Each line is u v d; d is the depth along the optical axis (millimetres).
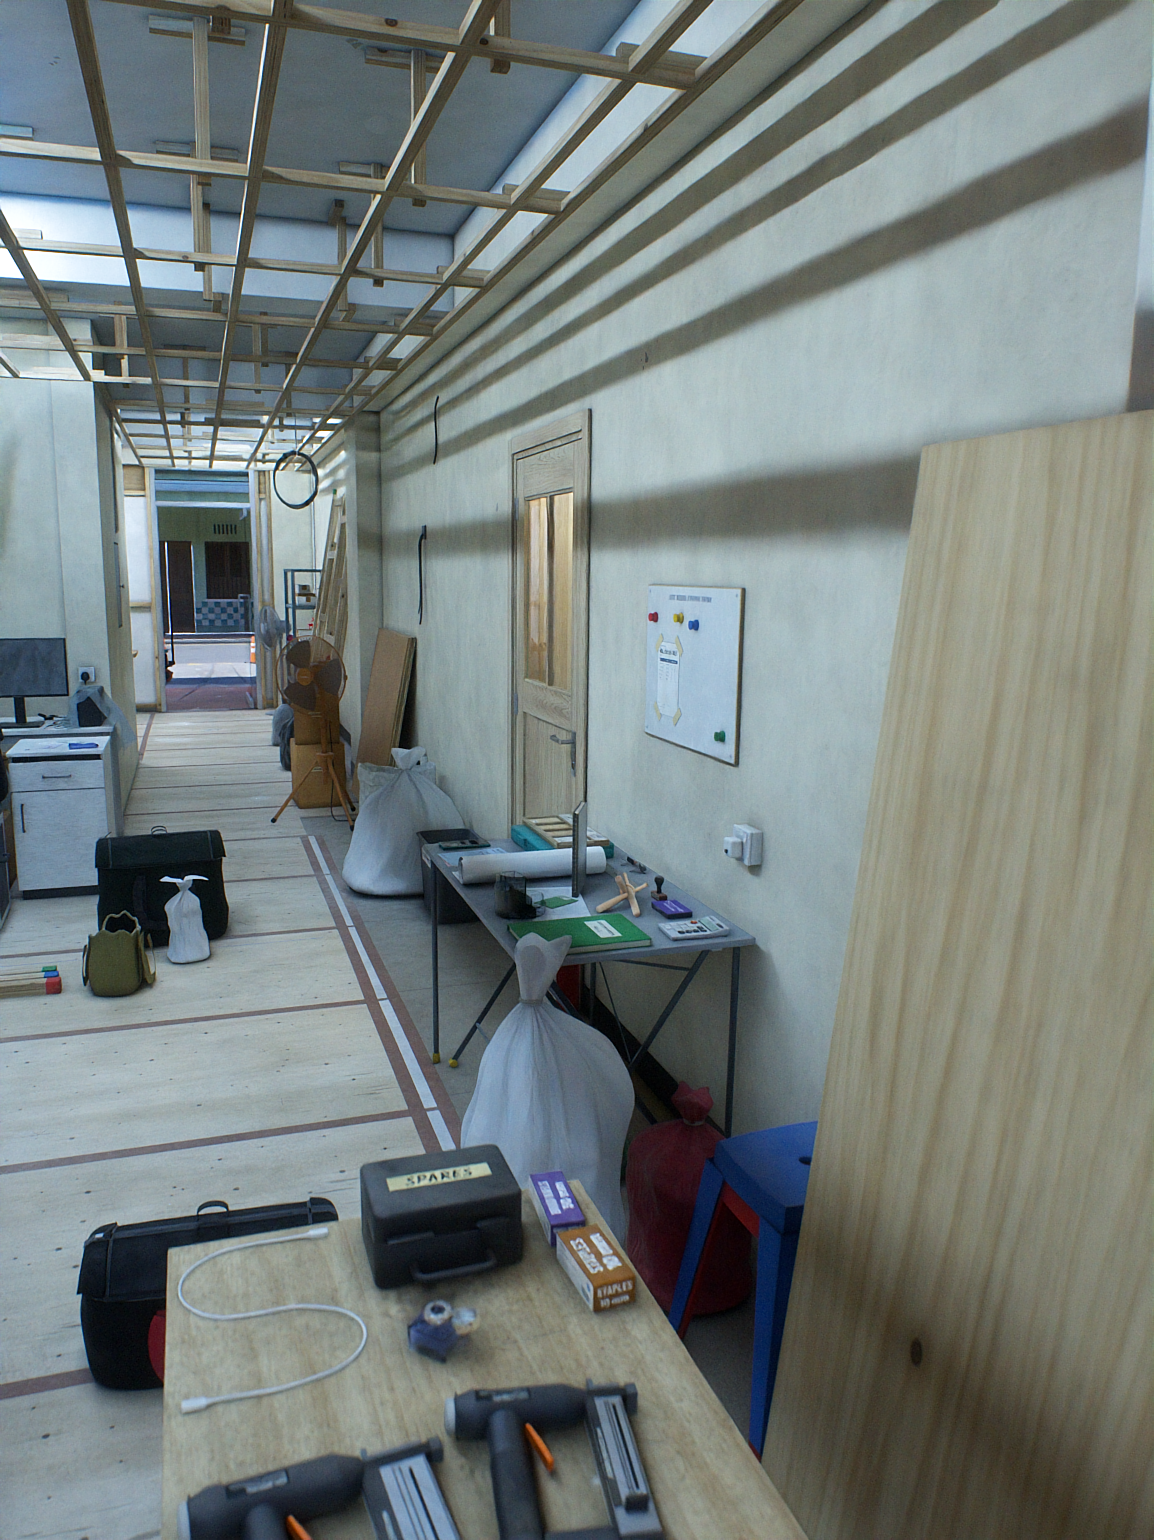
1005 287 1801
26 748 5299
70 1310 2376
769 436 2571
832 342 2298
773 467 2561
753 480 2656
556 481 4085
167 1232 2209
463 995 4223
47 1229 2671
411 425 6682
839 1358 1749
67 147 2721
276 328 6401
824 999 2462
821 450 2362
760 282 2571
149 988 4240
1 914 4900
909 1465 1568
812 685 2447
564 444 4003
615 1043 3757
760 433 2611
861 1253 1713
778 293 2496
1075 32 1620
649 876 3211
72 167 3871
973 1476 1443
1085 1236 1296
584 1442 1157
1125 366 1576
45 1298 2413
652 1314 1364
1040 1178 1371
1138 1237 1224
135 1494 1894
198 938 4526
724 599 2806
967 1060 1513
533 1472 1116
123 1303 2093
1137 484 1289
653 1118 2827
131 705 8595
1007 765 1474
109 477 7348
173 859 4669
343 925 5029
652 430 3218
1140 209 1531
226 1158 3020
